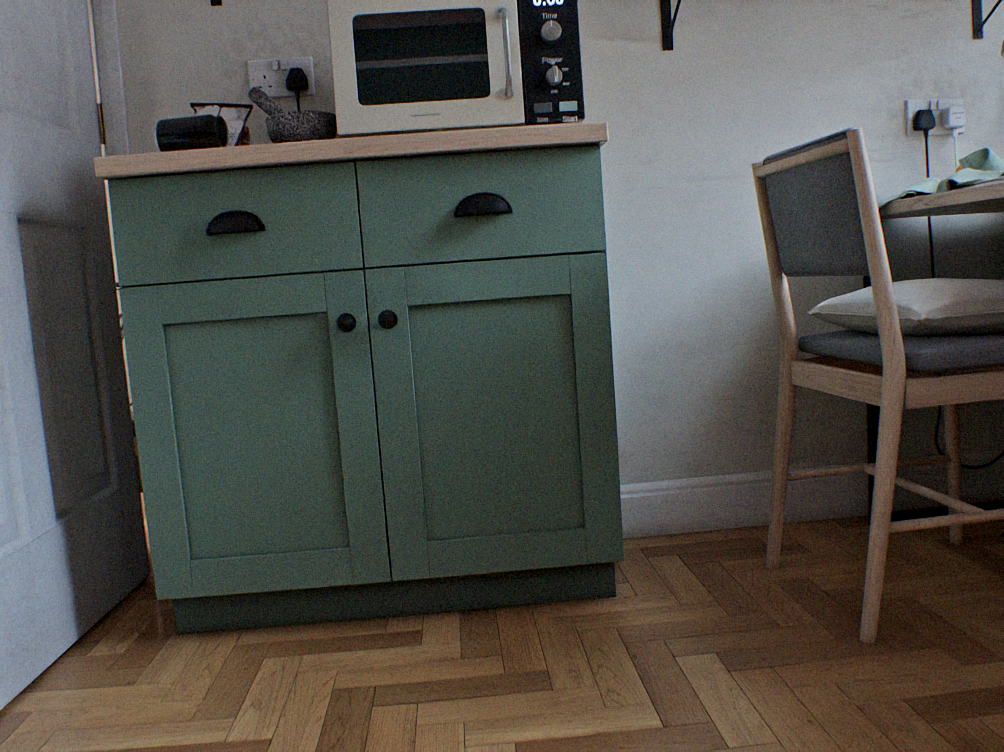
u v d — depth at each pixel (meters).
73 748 1.203
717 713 1.187
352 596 1.622
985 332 1.399
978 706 1.139
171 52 1.847
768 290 1.979
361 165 1.480
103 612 1.705
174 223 1.473
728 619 1.503
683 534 2.005
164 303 1.486
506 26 1.452
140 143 1.864
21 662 1.388
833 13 1.920
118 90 1.837
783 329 1.682
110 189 1.460
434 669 1.394
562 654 1.416
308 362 1.519
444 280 1.510
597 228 1.515
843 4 1.919
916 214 1.786
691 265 1.963
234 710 1.295
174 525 1.528
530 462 1.561
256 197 1.476
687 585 1.681
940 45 1.941
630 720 1.188
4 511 1.385
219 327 1.504
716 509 2.015
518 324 1.533
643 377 1.984
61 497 1.586
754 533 1.971
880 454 1.335
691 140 1.932
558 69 1.491
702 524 2.017
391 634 1.548
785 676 1.278
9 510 1.405
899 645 1.344
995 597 1.493
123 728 1.255
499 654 1.433
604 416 1.552
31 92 1.566
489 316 1.529
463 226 1.502
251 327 1.507
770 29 1.916
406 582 1.625
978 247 1.997
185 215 1.472
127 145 1.852
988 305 1.358
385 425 1.531
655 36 1.903
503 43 1.456
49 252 1.602
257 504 1.541
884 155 1.961
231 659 1.484
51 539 1.524
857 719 1.138
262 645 1.537
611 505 1.570
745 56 1.919
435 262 1.507
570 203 1.508
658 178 1.937
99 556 1.710
